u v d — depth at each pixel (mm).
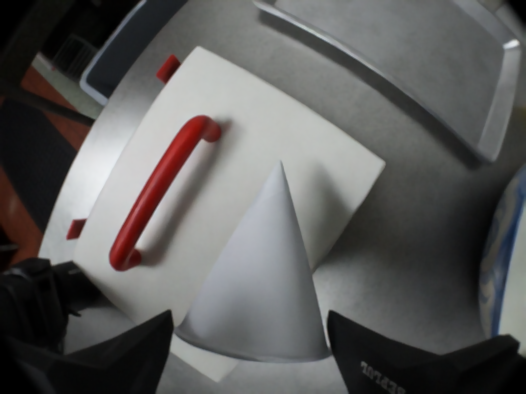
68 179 277
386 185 251
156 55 272
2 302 115
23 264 169
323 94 258
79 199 275
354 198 194
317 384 250
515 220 145
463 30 245
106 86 674
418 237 248
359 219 253
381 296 249
